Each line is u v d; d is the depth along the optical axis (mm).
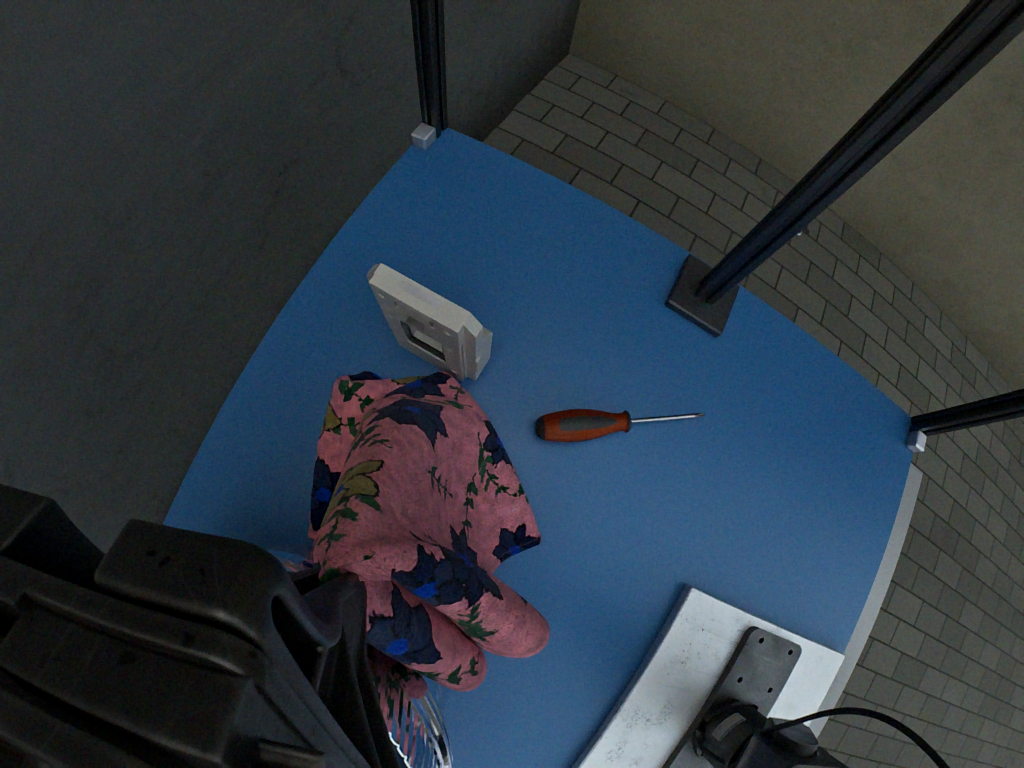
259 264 732
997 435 1336
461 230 425
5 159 225
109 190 365
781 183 1437
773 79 1139
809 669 348
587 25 1321
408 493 221
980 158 857
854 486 408
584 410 377
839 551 392
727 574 378
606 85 1451
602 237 437
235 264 669
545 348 407
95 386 476
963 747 1021
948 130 872
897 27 741
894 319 1372
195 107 415
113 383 511
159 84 346
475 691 338
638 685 336
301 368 383
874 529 400
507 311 411
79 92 263
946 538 1211
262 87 494
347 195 873
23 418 363
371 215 420
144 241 458
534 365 403
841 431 420
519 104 1391
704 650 347
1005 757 1006
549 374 403
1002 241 994
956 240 1139
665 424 403
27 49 188
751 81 1195
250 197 613
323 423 371
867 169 202
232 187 563
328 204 830
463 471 324
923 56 135
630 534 380
